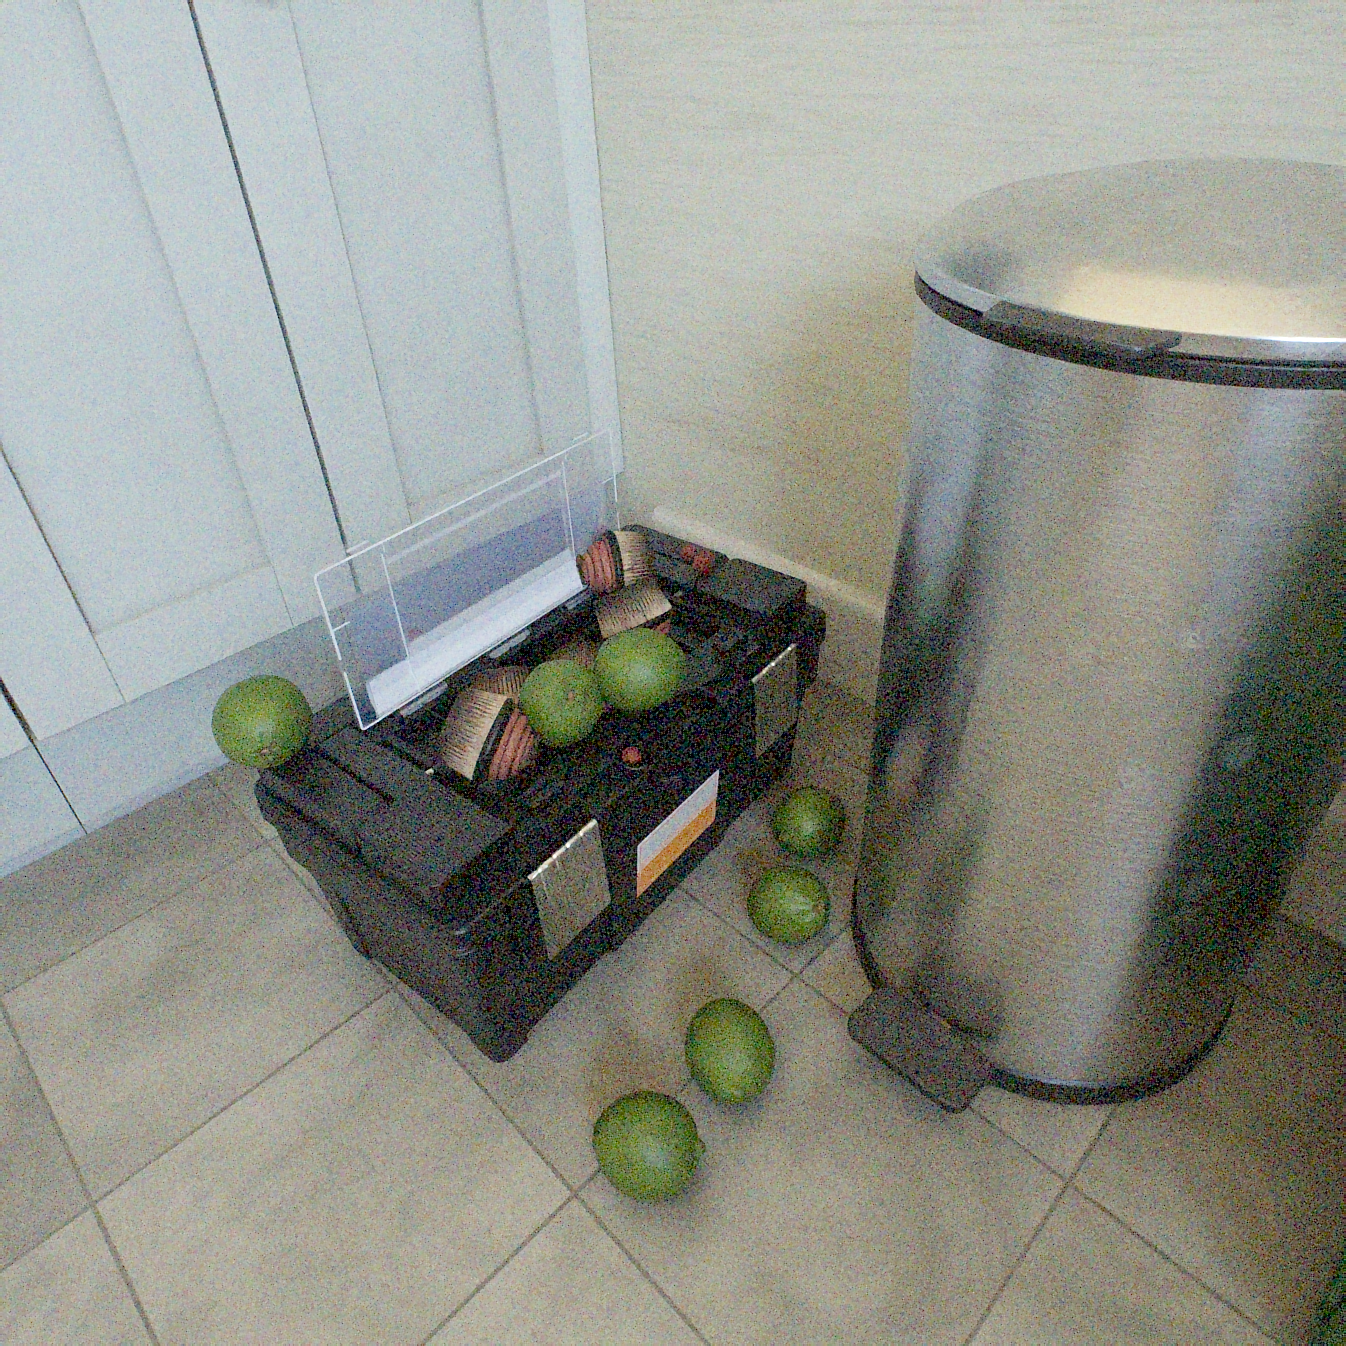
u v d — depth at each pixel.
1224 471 0.382
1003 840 0.543
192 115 0.683
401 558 0.960
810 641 0.819
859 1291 0.564
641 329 1.036
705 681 0.737
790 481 0.977
